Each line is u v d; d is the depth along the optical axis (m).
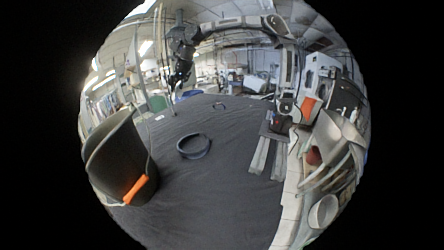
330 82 0.882
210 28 0.190
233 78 3.246
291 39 0.137
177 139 0.408
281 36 0.141
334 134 0.378
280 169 0.218
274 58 3.873
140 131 0.480
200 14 1.084
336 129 0.359
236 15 1.221
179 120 0.568
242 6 0.838
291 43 0.145
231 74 3.129
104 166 0.053
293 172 0.912
